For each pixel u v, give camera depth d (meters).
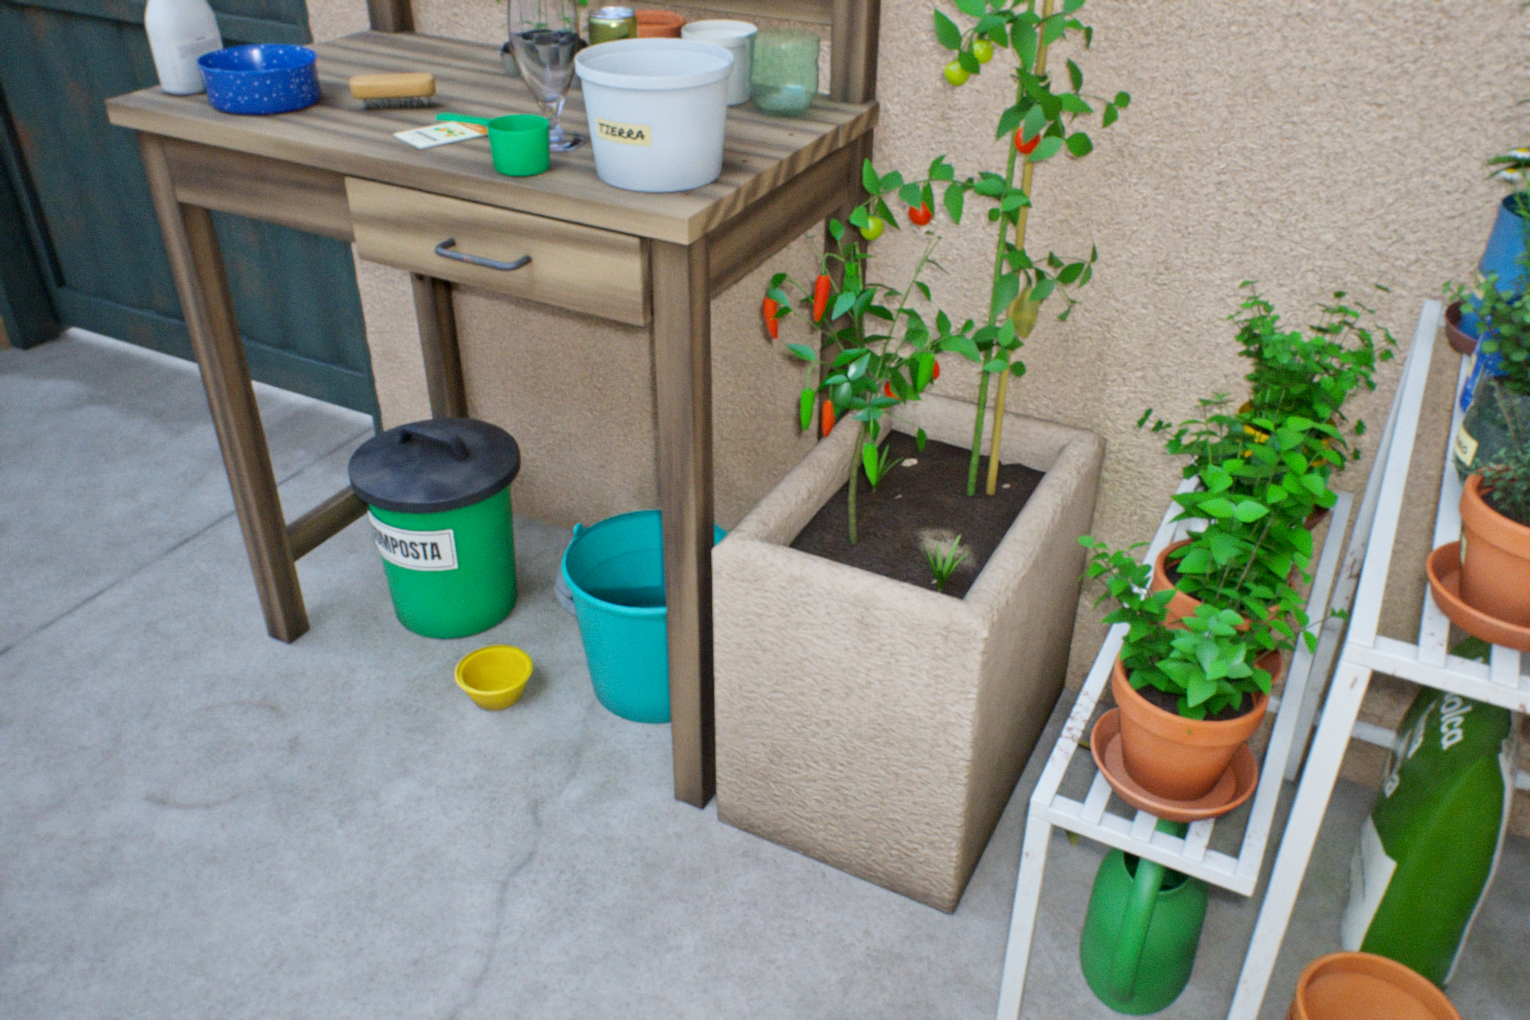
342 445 2.471
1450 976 1.415
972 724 1.367
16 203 2.710
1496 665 0.862
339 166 1.391
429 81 1.491
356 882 1.570
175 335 2.675
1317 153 1.379
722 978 1.456
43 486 2.336
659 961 1.475
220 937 1.502
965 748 1.388
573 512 2.202
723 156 1.368
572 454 2.135
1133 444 1.643
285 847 1.617
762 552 1.407
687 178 1.268
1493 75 1.274
